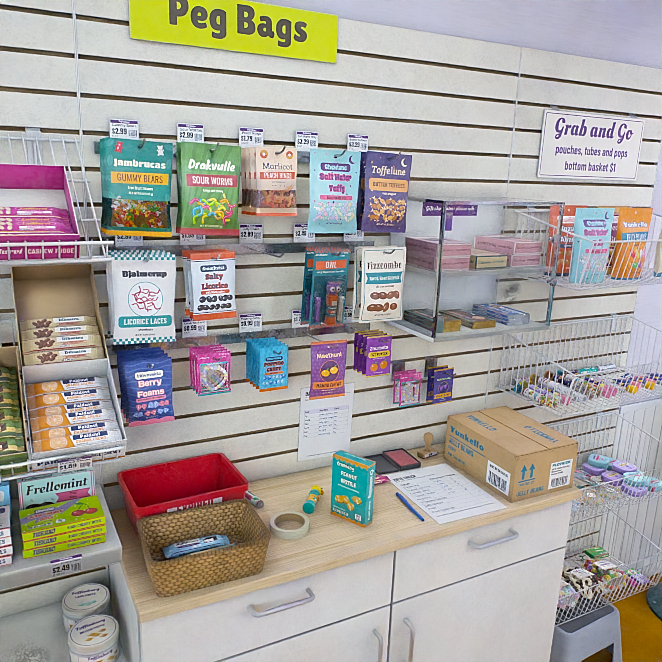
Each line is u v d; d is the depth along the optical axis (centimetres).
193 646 134.4
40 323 133.7
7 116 130.6
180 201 137.5
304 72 157.3
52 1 129.4
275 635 143.9
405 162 157.4
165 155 130.5
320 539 151.3
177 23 140.6
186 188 133.5
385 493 173.9
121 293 132.5
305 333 171.2
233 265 143.0
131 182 128.0
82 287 143.2
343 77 162.4
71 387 128.1
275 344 155.2
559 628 221.0
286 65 154.8
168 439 163.8
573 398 198.0
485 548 169.9
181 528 144.7
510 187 196.2
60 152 136.6
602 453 249.2
